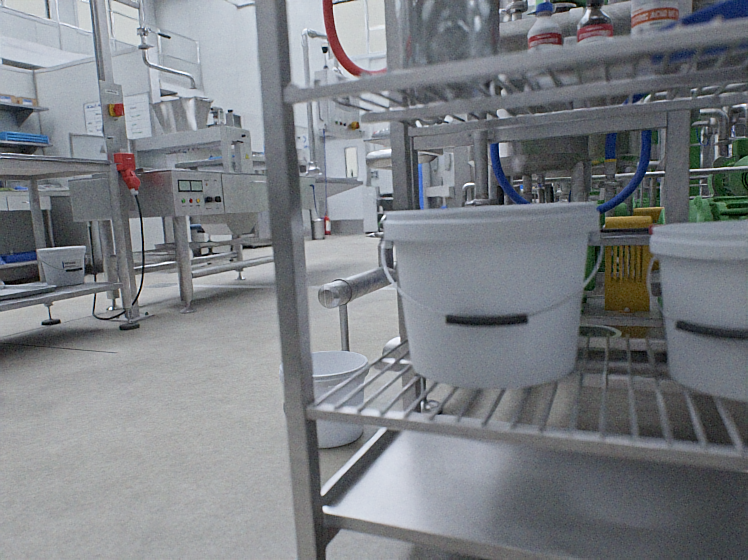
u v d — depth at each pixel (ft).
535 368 2.247
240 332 8.738
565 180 6.222
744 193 6.525
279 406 5.346
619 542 2.206
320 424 4.305
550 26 3.326
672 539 2.203
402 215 2.287
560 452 3.018
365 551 3.023
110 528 3.368
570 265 2.225
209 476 3.986
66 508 3.628
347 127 15.569
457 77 1.795
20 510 3.626
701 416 4.564
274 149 2.104
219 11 39.832
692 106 2.698
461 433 1.976
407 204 3.323
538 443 1.869
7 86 18.782
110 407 5.556
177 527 3.347
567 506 2.487
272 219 2.154
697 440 4.131
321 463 4.103
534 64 1.695
